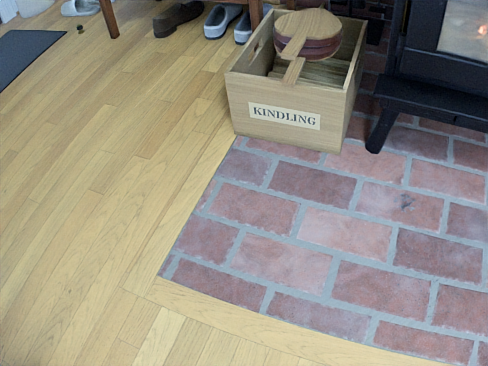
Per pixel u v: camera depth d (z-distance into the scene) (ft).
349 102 3.007
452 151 3.112
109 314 2.293
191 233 2.701
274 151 3.187
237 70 2.988
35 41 4.859
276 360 2.097
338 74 3.592
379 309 2.279
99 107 3.694
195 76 3.925
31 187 3.033
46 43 4.758
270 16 3.433
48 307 2.304
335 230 2.676
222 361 2.099
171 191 2.953
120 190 2.977
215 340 2.187
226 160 3.141
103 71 4.127
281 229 2.696
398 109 2.645
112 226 2.753
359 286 2.392
